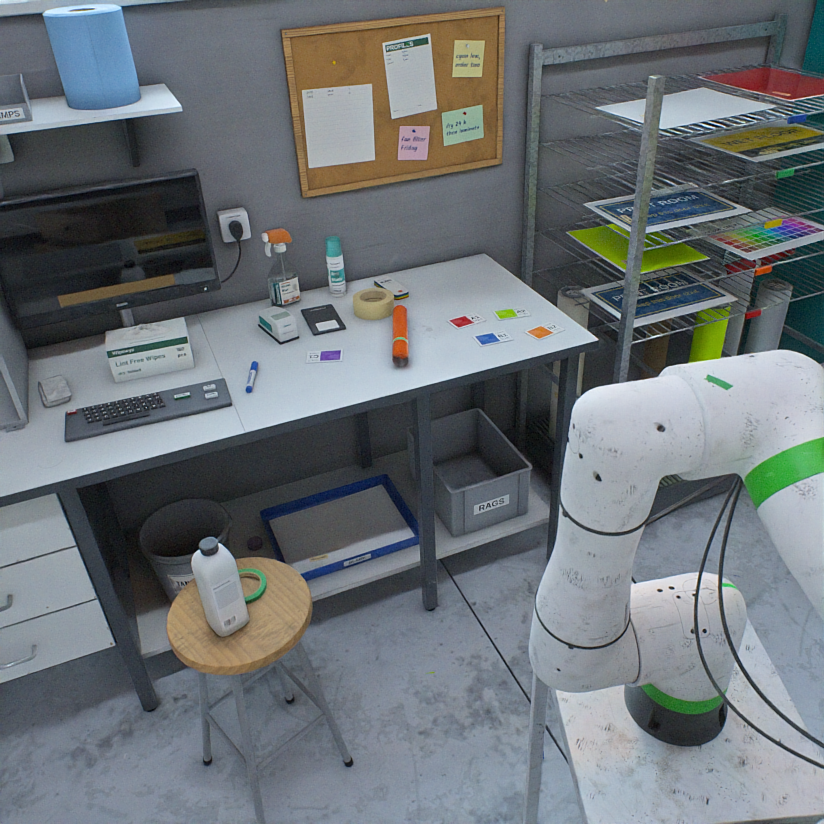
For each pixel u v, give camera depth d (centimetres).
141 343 202.6
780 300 268.0
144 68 200.4
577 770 113.0
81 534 185.7
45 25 187.5
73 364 215.2
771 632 239.8
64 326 225.8
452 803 199.2
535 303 234.6
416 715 220.8
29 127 171.0
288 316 219.2
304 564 245.6
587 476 80.7
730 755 113.9
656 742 116.1
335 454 289.3
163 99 187.4
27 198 188.3
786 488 75.9
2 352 182.4
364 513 264.6
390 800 200.5
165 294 213.7
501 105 242.7
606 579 90.7
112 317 230.1
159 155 212.5
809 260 276.6
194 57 203.7
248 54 208.4
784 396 78.0
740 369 79.6
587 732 118.0
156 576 245.8
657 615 104.7
